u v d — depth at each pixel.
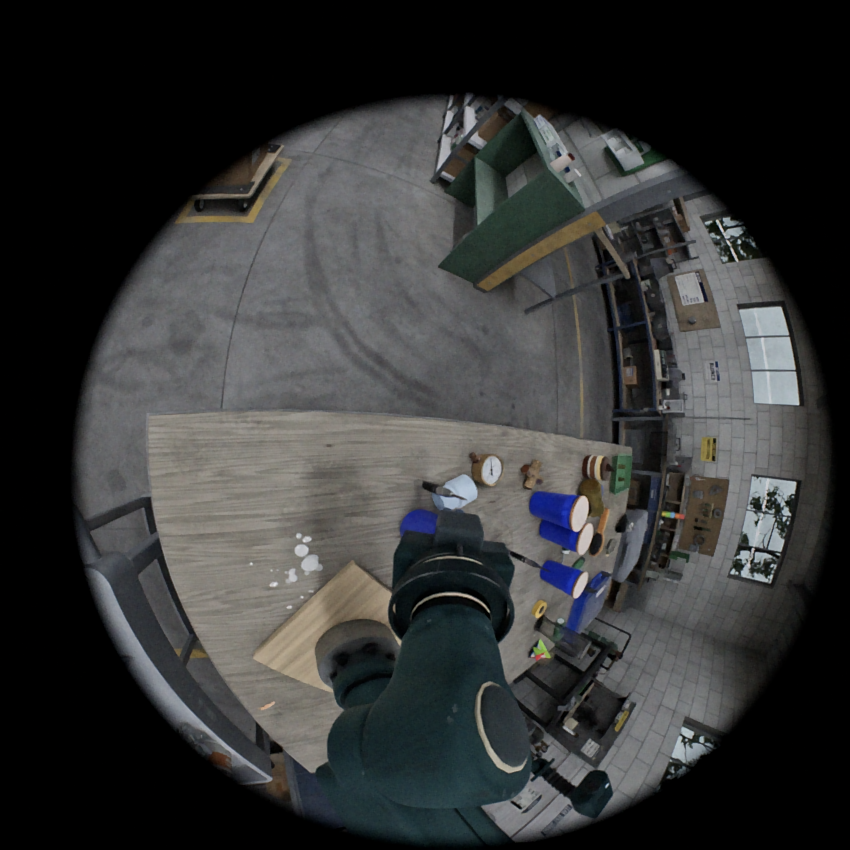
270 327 0.726
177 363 0.501
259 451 0.236
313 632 0.271
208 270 0.463
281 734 0.224
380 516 0.344
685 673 1.411
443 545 0.138
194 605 0.176
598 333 2.545
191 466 0.181
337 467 0.299
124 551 0.373
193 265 0.404
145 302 0.308
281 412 0.247
